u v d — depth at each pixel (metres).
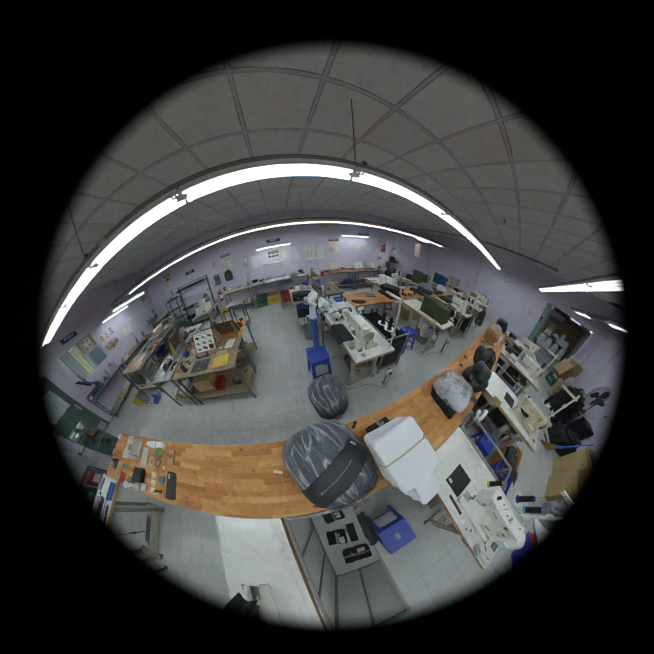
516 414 0.463
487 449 0.529
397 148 0.469
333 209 3.814
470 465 0.396
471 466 0.385
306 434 0.726
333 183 1.682
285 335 3.183
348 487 0.444
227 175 0.276
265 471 0.602
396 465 0.486
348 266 5.527
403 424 0.657
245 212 2.487
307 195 2.285
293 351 2.752
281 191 1.802
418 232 5.288
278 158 0.322
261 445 0.773
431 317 2.242
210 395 1.566
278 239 3.998
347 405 1.708
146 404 1.026
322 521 0.520
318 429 0.751
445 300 2.989
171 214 0.710
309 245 4.521
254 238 3.641
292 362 2.517
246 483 0.483
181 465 0.363
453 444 0.616
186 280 3.191
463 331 2.902
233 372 2.003
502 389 0.801
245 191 1.338
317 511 0.390
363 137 0.407
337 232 4.505
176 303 3.363
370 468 0.562
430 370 2.184
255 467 0.611
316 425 0.814
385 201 2.468
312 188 1.887
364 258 5.509
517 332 2.267
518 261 1.516
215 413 1.518
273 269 4.597
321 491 0.427
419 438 0.577
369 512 0.606
